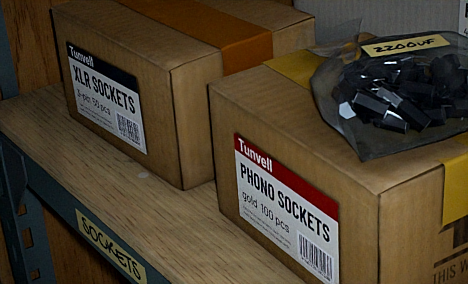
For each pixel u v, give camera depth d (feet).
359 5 2.804
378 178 1.645
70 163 2.461
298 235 1.891
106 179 2.376
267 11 2.401
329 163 1.712
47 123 2.676
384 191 1.626
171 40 2.273
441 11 2.534
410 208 1.664
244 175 2.016
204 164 2.294
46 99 2.817
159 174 2.353
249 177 1.998
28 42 2.915
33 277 3.254
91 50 2.422
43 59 2.967
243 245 2.082
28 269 3.136
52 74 3.006
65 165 2.454
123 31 2.343
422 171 1.656
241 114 1.951
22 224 3.057
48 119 2.698
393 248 1.681
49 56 2.976
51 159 2.487
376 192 1.626
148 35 2.311
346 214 1.717
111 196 2.302
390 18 2.712
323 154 1.733
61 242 3.269
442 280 1.800
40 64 2.967
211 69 2.201
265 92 1.979
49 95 2.841
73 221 2.459
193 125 2.228
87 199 2.311
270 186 1.928
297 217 1.871
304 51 2.146
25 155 2.616
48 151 2.527
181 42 2.257
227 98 1.979
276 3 2.445
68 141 2.571
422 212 1.687
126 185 2.344
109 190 2.328
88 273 3.390
